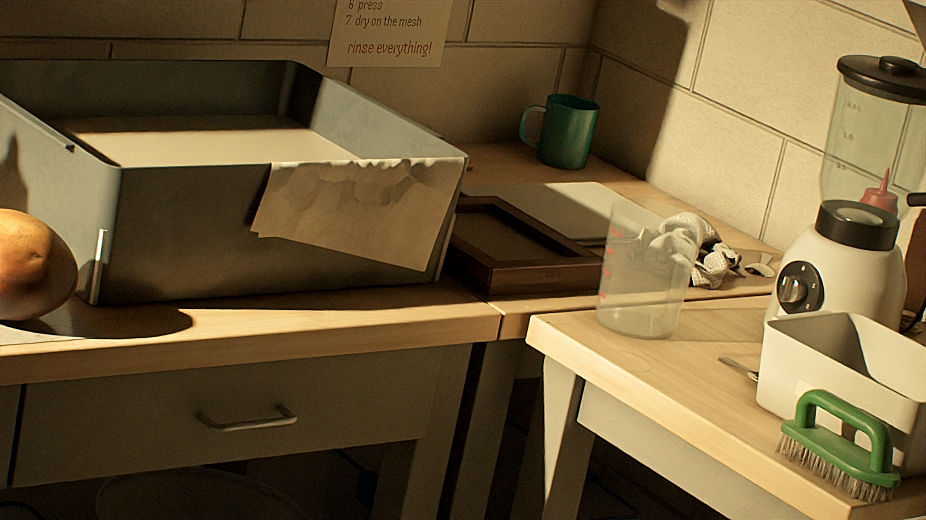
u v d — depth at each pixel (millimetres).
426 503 3049
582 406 2985
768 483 2680
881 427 2605
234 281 2813
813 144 3403
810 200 3413
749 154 3501
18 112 2771
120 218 2675
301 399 2829
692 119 3587
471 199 3257
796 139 3428
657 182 3652
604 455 3775
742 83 3504
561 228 3292
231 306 2800
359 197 2867
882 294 2989
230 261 2797
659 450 2882
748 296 3239
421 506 3046
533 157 3668
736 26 3508
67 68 3030
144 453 2714
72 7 3160
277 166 2777
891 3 3281
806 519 2704
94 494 3483
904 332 3151
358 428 2903
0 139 2833
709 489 2820
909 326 3146
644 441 2902
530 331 2981
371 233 2899
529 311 2993
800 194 3427
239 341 2723
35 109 3021
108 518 3236
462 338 2938
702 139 3573
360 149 3137
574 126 3613
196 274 2774
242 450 2802
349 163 2842
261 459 3656
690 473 2843
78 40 3184
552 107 3618
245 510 3334
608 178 3639
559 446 2997
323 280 2897
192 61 3144
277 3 3361
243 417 2784
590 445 3031
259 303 2827
